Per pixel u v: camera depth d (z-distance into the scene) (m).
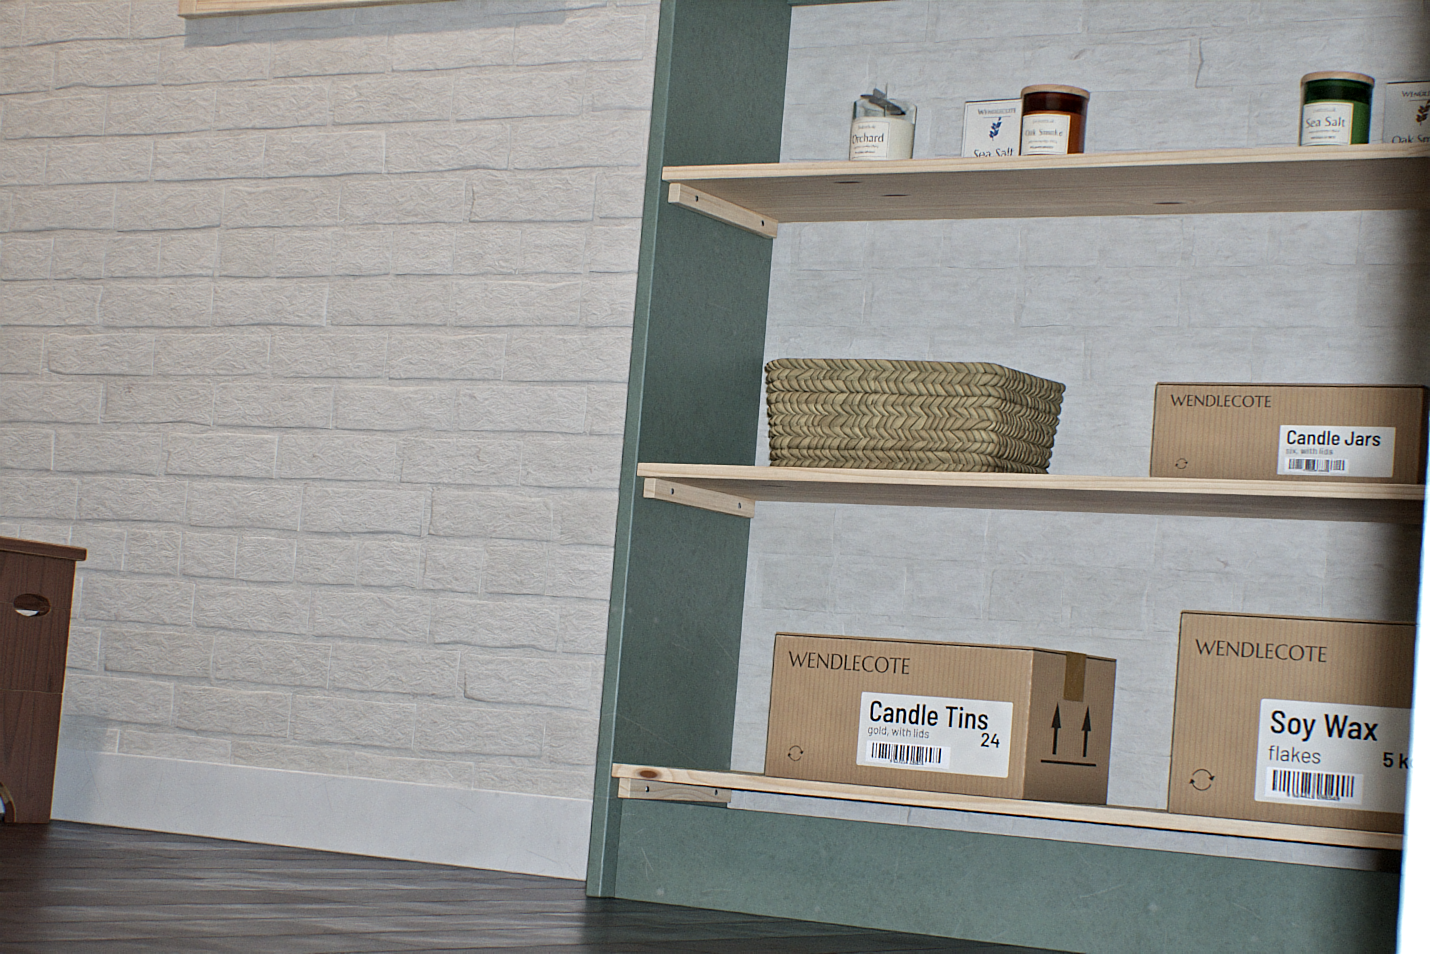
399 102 4.182
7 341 4.521
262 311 4.269
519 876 3.856
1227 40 3.546
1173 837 3.471
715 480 3.542
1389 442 3.130
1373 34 3.454
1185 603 3.494
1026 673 3.295
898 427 3.438
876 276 3.759
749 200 3.688
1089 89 3.633
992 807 3.281
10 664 4.149
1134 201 3.487
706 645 3.720
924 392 3.419
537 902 3.351
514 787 3.954
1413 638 3.087
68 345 4.456
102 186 4.458
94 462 4.402
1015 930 3.281
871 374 3.455
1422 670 0.649
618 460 3.926
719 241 3.719
